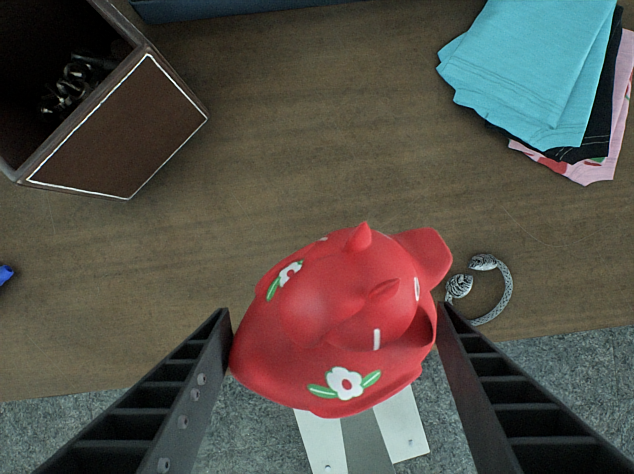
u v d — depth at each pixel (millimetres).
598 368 1322
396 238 141
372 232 131
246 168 430
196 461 1298
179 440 113
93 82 393
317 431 1292
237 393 1297
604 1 399
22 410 1282
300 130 431
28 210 426
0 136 287
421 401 1311
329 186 433
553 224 439
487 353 127
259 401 1299
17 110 362
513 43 416
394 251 126
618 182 440
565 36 409
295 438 1303
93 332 430
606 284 441
